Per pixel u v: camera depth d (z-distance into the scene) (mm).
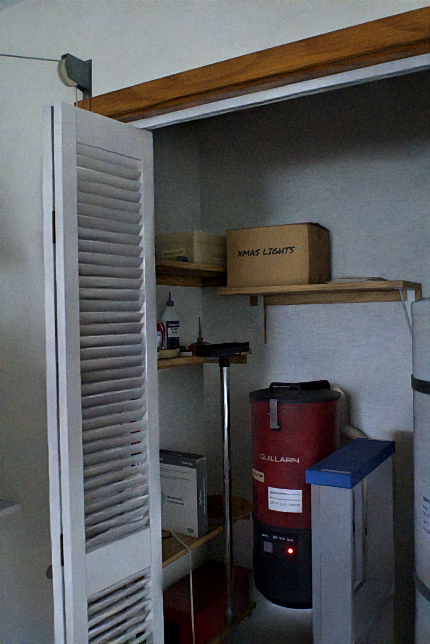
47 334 1302
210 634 1987
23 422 1674
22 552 1687
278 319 2191
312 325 2123
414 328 1498
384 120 1978
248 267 1976
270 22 1261
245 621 2280
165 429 2133
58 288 1284
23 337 1669
